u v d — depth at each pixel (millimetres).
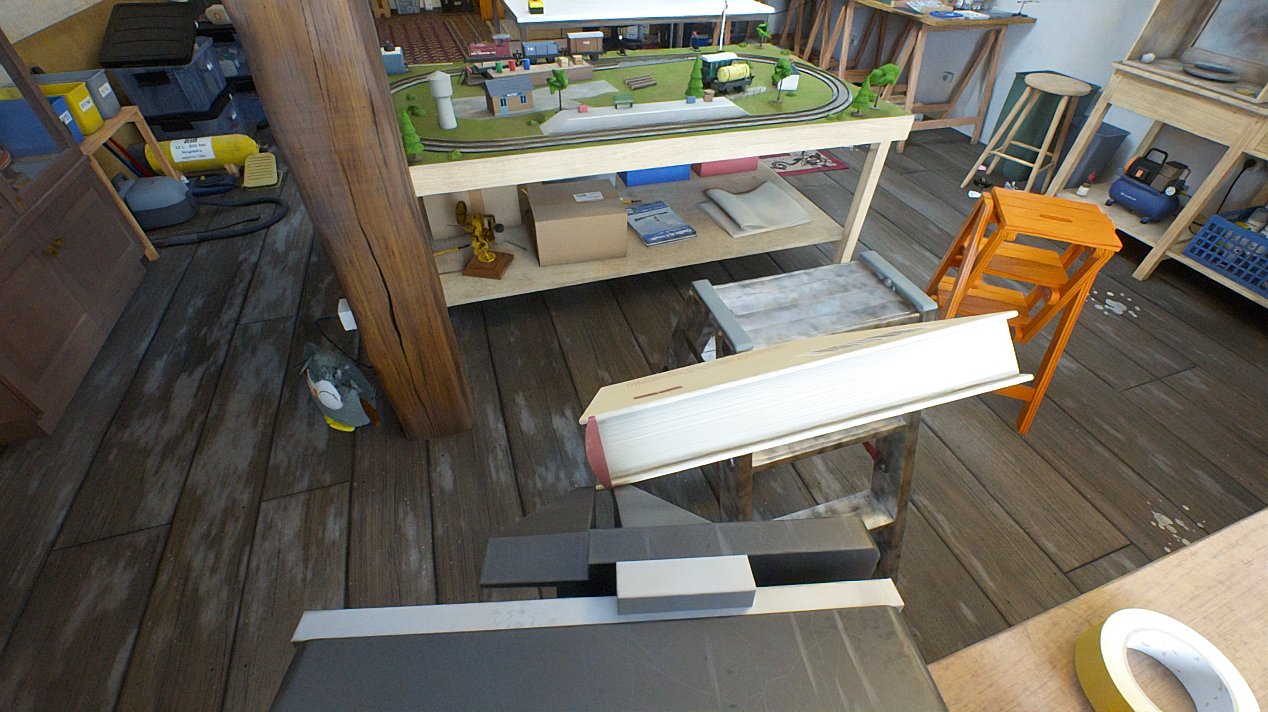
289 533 1433
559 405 1802
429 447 1659
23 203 1655
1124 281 2467
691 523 106
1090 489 1605
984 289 2008
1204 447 1737
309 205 1114
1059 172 2722
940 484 1607
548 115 1657
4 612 1252
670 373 368
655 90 1874
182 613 1270
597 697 75
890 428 1079
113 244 2056
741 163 2497
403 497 1526
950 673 460
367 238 1212
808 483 1598
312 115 1004
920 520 1515
